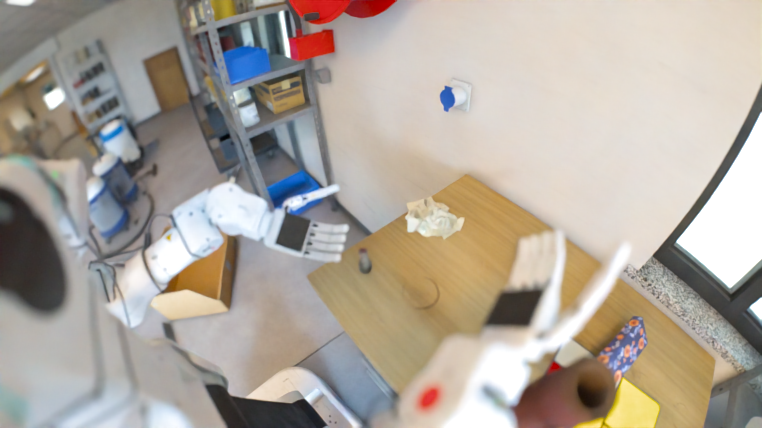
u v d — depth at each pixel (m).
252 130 1.290
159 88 3.980
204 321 1.387
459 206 0.759
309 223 0.532
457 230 0.696
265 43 1.762
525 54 0.516
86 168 3.079
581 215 0.604
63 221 0.182
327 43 1.039
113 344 0.160
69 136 5.083
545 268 0.306
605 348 0.404
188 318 1.388
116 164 1.934
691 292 0.445
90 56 2.426
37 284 0.079
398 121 1.015
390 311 0.543
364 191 1.569
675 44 0.252
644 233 0.471
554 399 0.254
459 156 0.863
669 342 0.415
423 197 1.140
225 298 1.432
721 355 0.323
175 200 2.220
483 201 0.774
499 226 0.703
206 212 0.457
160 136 3.449
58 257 0.117
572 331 0.215
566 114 0.517
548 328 0.254
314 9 0.665
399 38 0.779
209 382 0.377
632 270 0.525
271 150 2.562
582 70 0.434
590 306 0.213
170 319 1.355
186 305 1.299
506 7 0.478
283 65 1.263
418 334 0.506
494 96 0.646
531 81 0.543
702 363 0.349
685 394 0.316
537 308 0.255
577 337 0.472
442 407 0.193
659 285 0.477
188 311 1.343
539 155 0.630
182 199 2.225
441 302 0.555
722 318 0.368
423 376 0.246
